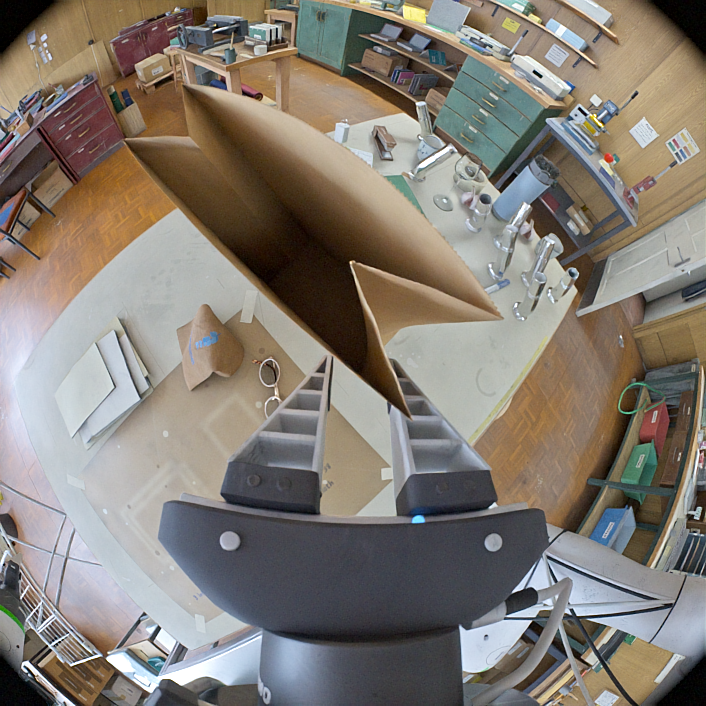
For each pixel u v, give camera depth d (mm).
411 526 66
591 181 1408
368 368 236
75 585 690
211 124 110
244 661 332
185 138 81
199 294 504
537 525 65
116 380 420
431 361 560
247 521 63
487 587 50
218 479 446
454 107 1443
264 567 54
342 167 92
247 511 77
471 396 561
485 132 1442
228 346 450
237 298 516
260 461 101
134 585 343
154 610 336
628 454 1313
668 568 428
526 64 872
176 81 1356
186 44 686
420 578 54
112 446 410
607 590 145
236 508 77
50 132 608
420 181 650
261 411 485
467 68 1083
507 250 545
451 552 59
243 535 60
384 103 1807
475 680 795
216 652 342
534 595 53
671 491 698
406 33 1374
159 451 432
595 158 1038
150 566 369
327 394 119
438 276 108
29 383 371
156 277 493
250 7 1534
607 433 1555
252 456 94
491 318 84
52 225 1101
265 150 128
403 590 51
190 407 462
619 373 1701
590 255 1884
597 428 1537
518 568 54
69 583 674
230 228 207
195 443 451
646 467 1237
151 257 498
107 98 1407
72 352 421
